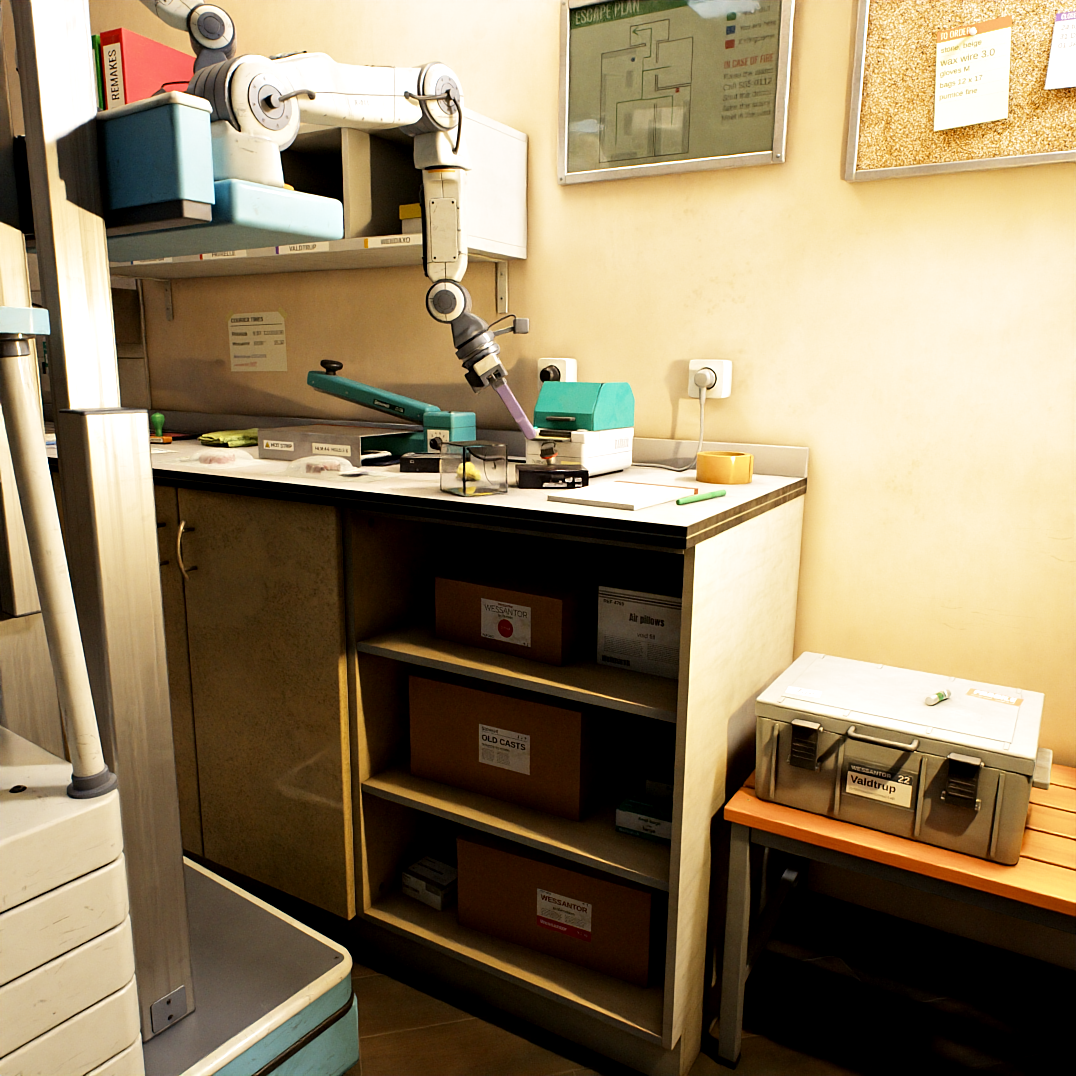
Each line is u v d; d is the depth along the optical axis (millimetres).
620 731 1550
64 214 991
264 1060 1192
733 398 1674
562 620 1375
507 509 1246
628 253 1731
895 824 1241
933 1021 1514
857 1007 1545
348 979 1314
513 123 1810
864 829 1264
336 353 2157
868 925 1702
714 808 1359
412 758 1579
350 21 1971
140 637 1070
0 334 843
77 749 970
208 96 1036
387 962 1644
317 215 1092
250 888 1831
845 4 1465
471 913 1553
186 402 2469
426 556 1646
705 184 1632
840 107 1495
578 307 1806
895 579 1580
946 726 1219
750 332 1637
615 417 1597
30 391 879
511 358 1907
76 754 972
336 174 2003
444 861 1770
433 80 1267
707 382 1623
